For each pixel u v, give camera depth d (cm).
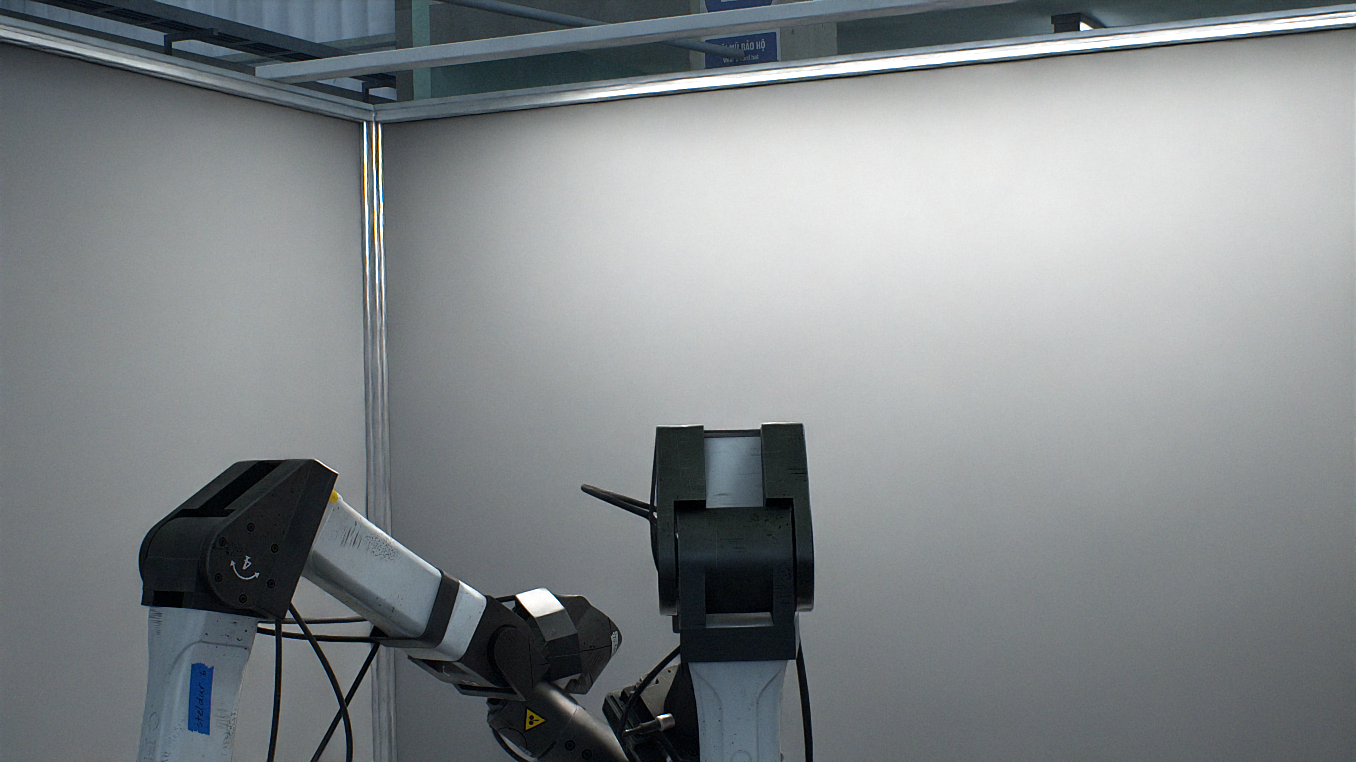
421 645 162.4
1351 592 209.0
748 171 236.2
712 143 238.0
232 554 147.9
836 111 232.0
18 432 200.5
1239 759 213.2
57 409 205.5
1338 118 210.2
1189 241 216.1
